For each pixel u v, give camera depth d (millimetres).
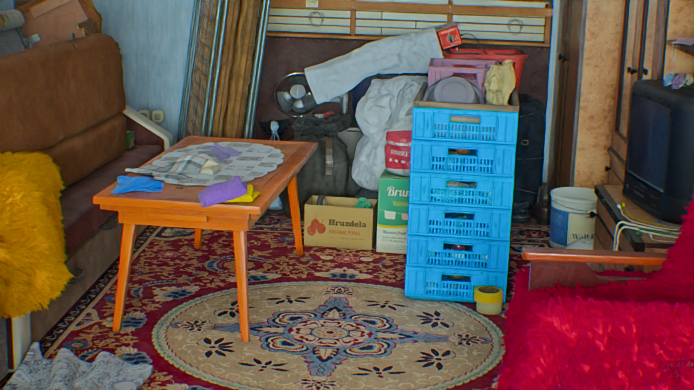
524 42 6120
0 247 3351
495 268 4412
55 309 3934
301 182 5601
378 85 5338
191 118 6126
